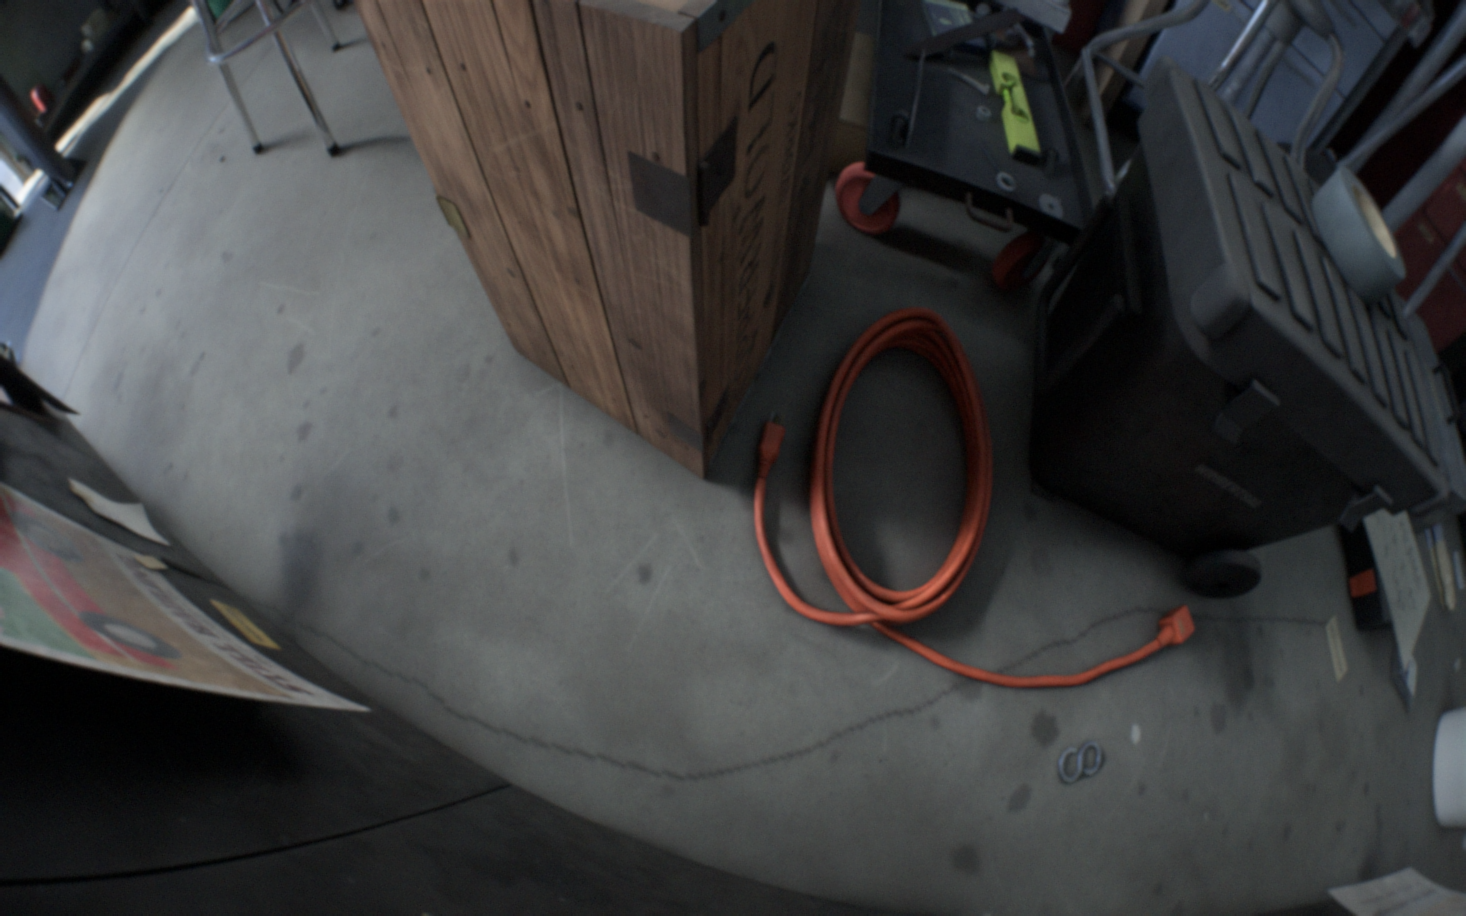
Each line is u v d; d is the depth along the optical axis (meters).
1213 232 0.286
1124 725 0.536
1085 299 0.545
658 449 0.639
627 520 0.611
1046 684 0.548
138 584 0.265
